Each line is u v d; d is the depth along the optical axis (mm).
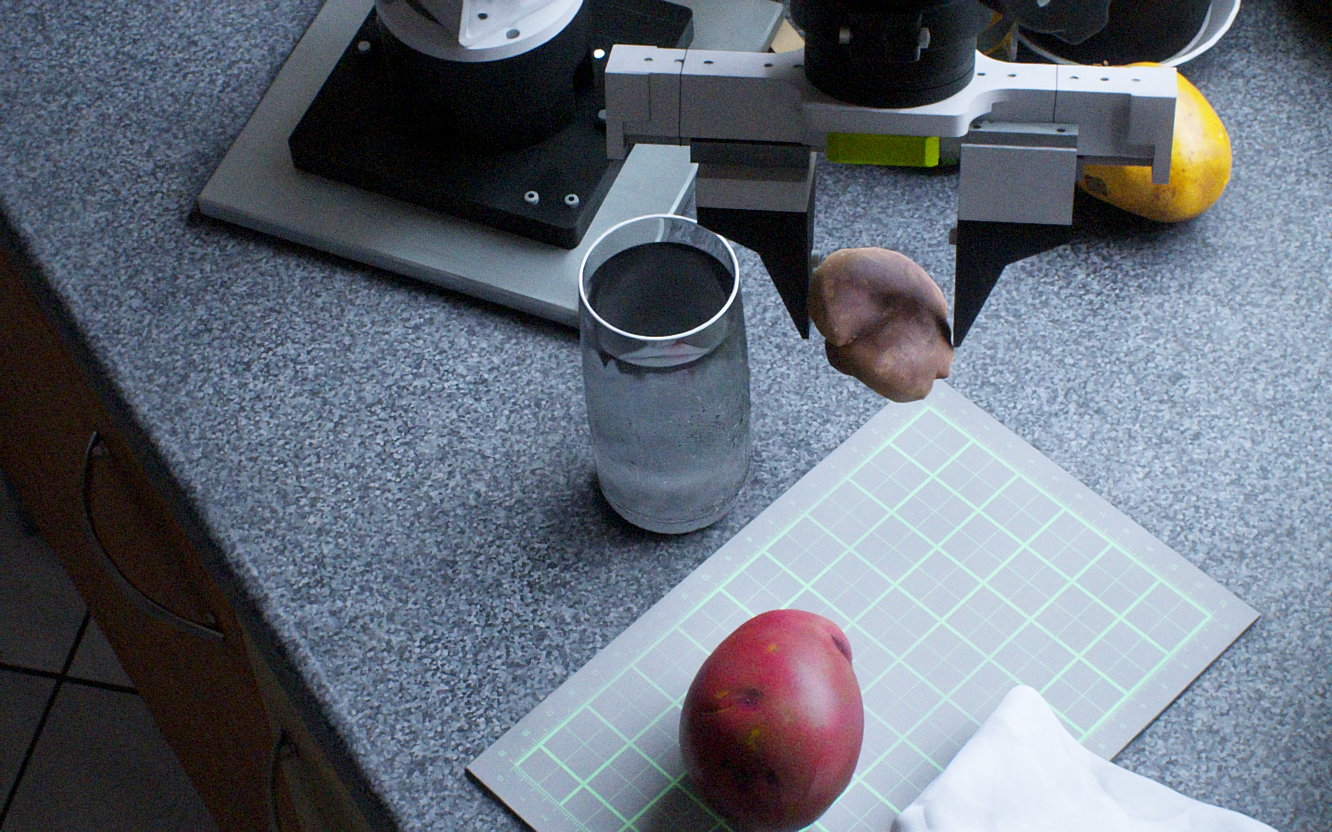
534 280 1295
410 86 1304
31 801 2154
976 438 1249
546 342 1293
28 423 1873
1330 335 1276
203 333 1304
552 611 1210
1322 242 1306
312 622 1212
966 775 1114
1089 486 1235
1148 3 1320
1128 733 1161
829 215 1328
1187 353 1274
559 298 1289
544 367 1285
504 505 1242
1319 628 1189
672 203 1318
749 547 1221
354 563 1228
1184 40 1364
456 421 1269
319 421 1273
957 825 1105
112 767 2167
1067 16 881
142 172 1361
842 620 1198
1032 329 1285
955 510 1227
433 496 1247
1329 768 1152
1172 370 1269
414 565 1226
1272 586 1202
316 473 1256
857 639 1192
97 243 1337
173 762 2167
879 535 1222
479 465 1255
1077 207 1325
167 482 1264
